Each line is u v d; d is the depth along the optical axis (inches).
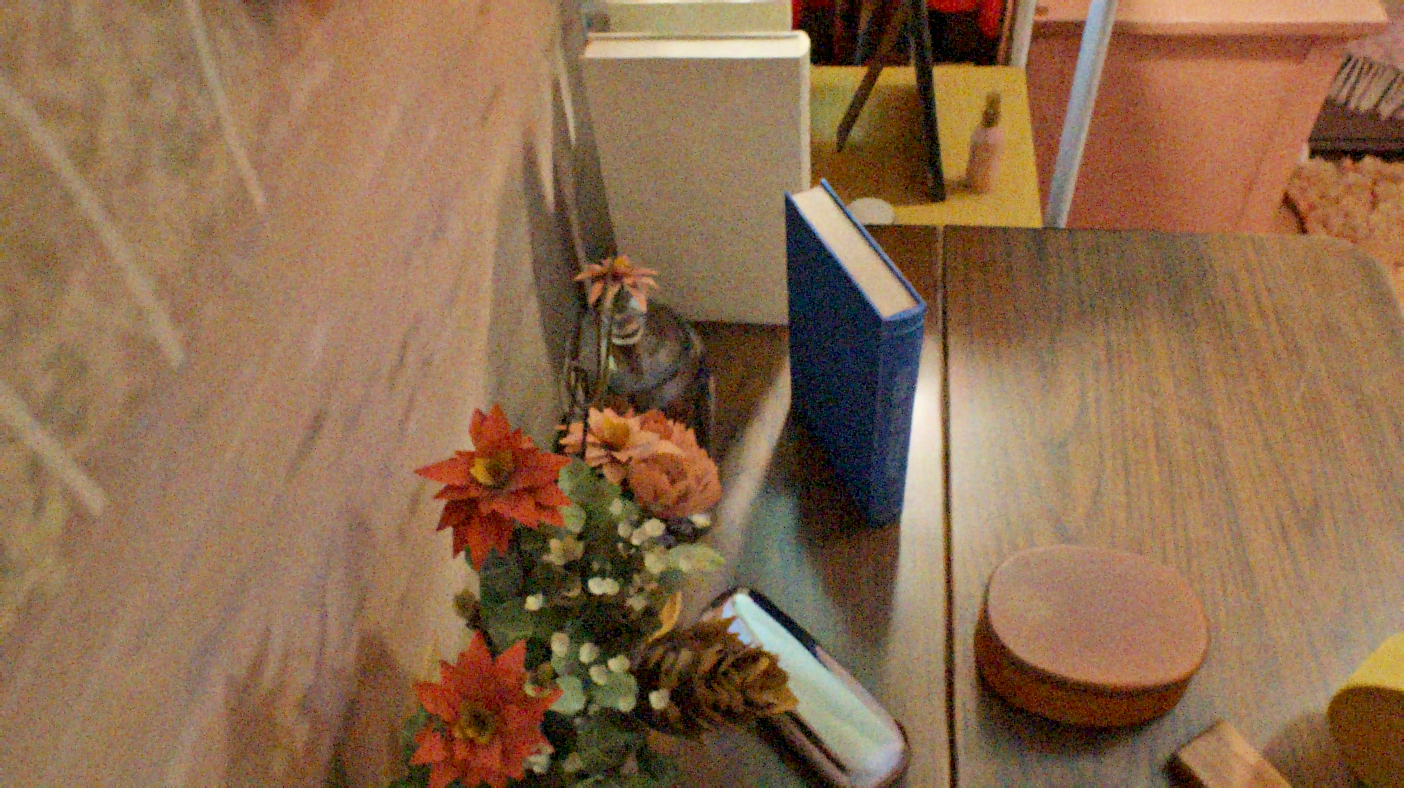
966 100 49.54
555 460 15.71
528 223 30.40
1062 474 29.70
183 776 15.76
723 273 33.22
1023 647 24.04
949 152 47.04
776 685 16.76
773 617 26.01
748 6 30.73
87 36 13.12
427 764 14.89
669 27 31.63
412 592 23.65
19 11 12.06
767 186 30.27
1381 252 73.38
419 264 23.16
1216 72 56.56
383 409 21.76
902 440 26.35
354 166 20.04
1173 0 54.75
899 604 27.45
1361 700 22.14
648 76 27.98
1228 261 34.74
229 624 16.74
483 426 15.81
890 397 24.82
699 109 28.55
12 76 12.01
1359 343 31.93
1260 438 29.93
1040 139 61.19
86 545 13.54
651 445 18.76
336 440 19.87
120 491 14.11
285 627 18.40
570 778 17.06
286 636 18.45
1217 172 61.35
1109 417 30.89
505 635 15.87
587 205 36.63
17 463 12.36
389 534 22.34
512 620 16.04
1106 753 24.42
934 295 34.88
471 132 25.76
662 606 18.43
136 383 14.32
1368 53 72.48
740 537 29.27
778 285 33.28
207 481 15.99
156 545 14.89
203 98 15.44
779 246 31.99
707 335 34.62
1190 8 54.10
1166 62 56.58
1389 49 71.83
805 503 29.83
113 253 13.76
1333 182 78.34
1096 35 32.51
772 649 25.39
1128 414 30.90
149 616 14.82
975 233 36.73
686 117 28.82
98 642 13.84
